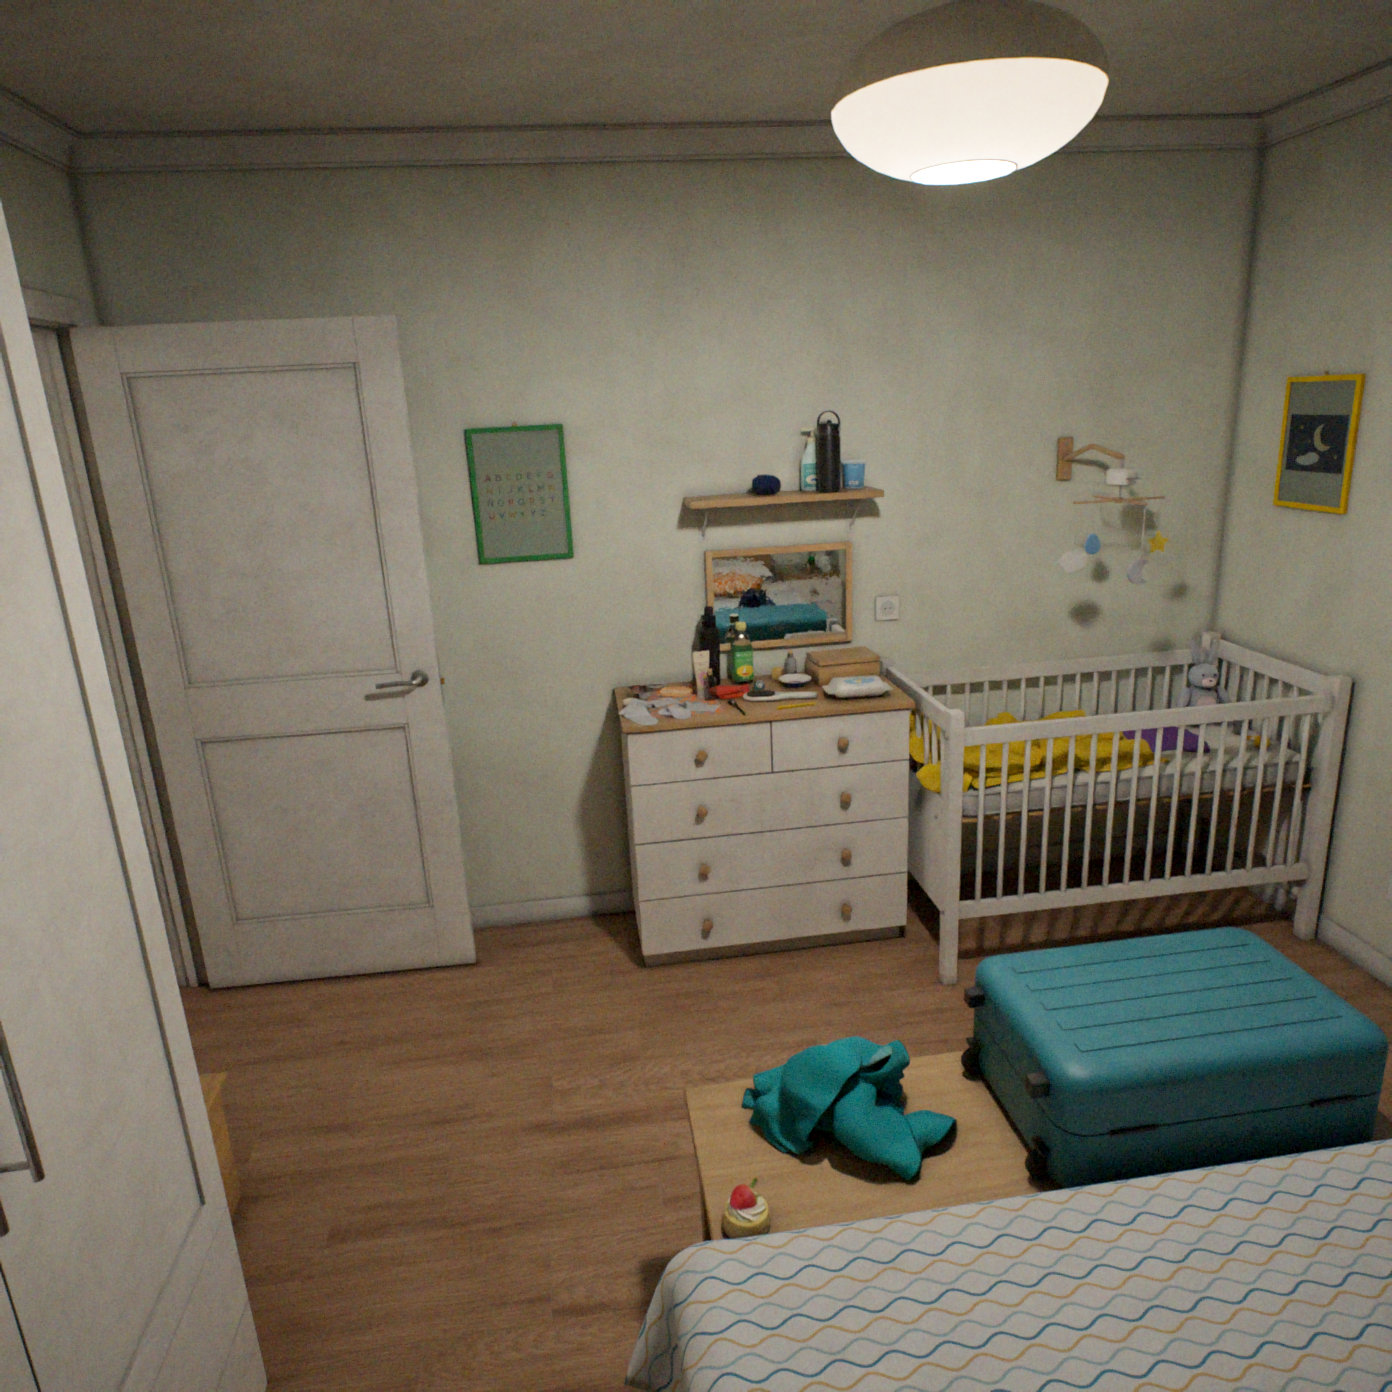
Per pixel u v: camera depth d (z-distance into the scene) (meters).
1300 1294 1.357
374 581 2.897
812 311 3.089
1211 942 1.933
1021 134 1.314
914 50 1.254
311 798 3.061
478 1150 2.444
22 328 1.261
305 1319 2.007
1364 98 2.728
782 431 3.178
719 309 3.049
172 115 2.525
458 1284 2.070
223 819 3.051
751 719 2.956
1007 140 1.321
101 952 1.342
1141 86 2.696
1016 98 1.257
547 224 2.918
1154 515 3.433
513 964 3.259
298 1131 2.541
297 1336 1.971
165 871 3.102
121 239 2.779
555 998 3.059
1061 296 3.182
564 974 3.186
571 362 3.033
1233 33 2.315
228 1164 2.238
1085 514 3.397
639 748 2.945
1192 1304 1.350
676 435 3.136
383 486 2.815
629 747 2.939
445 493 3.088
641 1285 2.046
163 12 1.899
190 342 2.661
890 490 3.280
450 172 2.846
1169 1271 1.402
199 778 2.996
